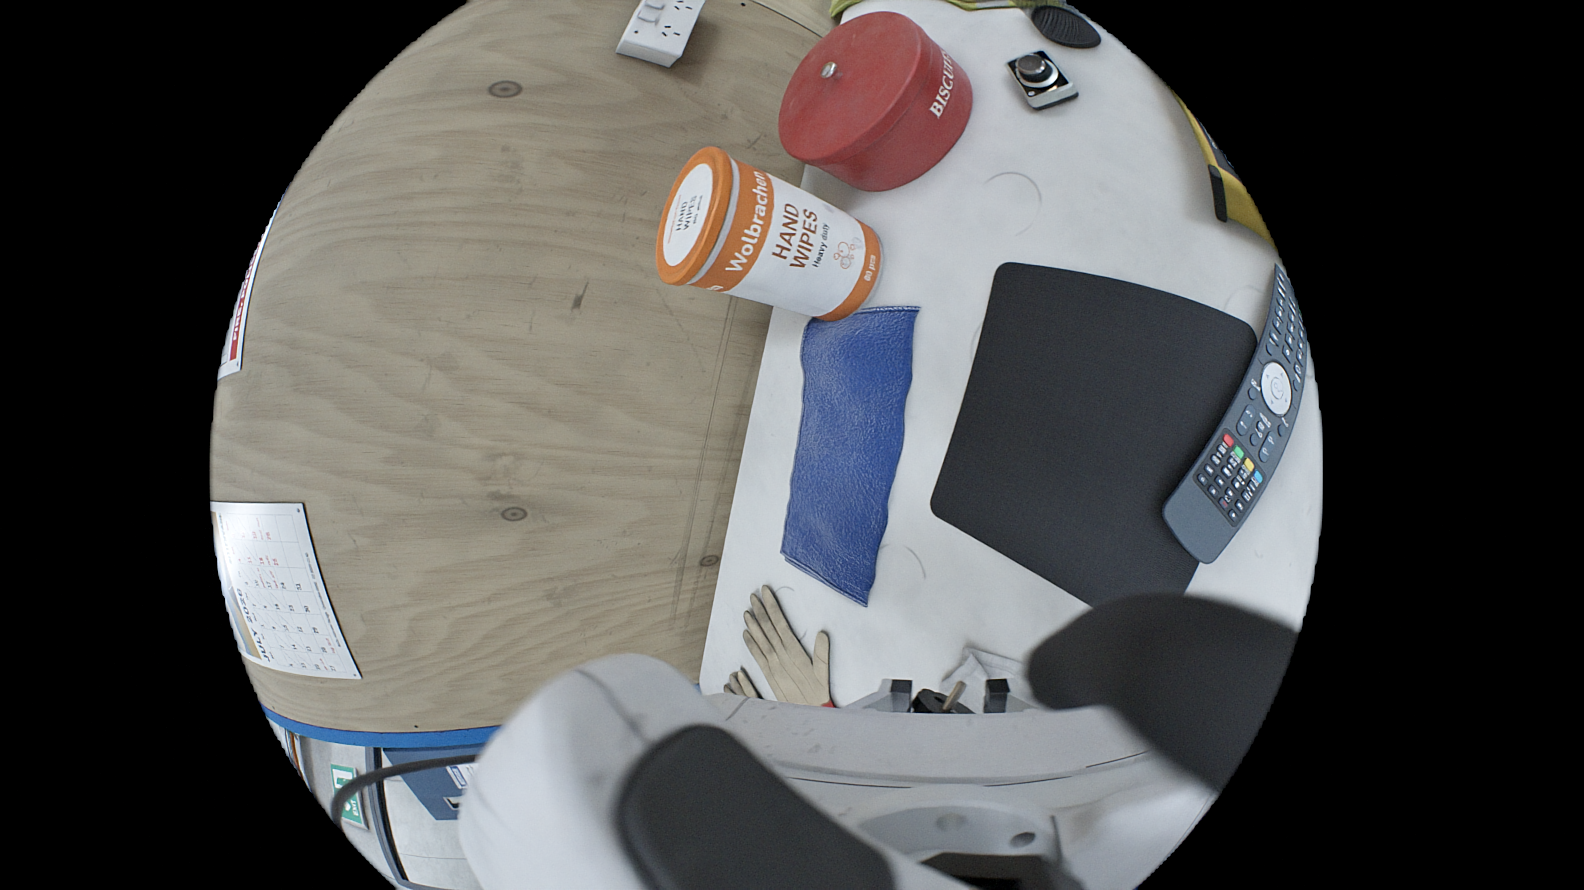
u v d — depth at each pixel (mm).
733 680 599
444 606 446
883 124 259
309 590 307
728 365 563
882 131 267
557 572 532
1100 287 210
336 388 288
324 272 230
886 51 231
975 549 305
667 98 363
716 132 414
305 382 257
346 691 365
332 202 197
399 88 169
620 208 401
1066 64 167
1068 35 139
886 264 368
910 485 358
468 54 202
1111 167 179
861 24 244
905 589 362
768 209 283
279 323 205
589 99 320
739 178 265
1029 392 264
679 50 308
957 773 87
